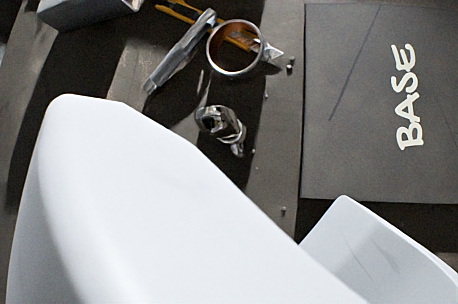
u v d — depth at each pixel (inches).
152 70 11.23
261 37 8.94
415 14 8.00
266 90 9.67
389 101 8.05
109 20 12.50
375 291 3.11
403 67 7.99
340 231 3.97
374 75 8.29
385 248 3.20
